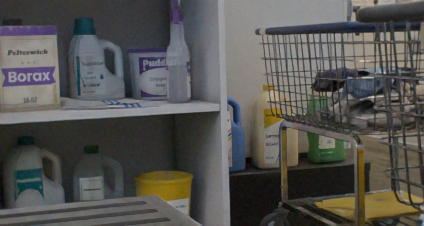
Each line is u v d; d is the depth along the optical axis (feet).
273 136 8.451
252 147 8.656
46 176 7.387
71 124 7.438
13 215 3.106
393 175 3.407
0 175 7.233
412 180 11.272
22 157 6.627
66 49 7.372
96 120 7.522
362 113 6.395
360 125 6.352
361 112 6.419
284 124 7.654
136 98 7.186
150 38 7.659
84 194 6.876
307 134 8.870
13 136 7.251
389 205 7.303
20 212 3.172
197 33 6.917
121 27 7.548
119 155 7.628
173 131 7.812
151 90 7.037
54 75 6.302
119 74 7.171
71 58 6.934
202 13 6.756
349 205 7.370
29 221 2.990
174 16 6.538
